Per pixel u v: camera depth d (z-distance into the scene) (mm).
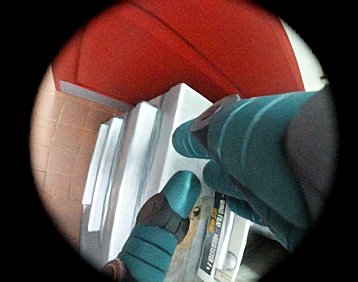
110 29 287
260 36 248
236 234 222
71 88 669
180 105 225
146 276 65
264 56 298
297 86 373
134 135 247
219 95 542
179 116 224
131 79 524
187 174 116
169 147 214
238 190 72
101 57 401
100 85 611
